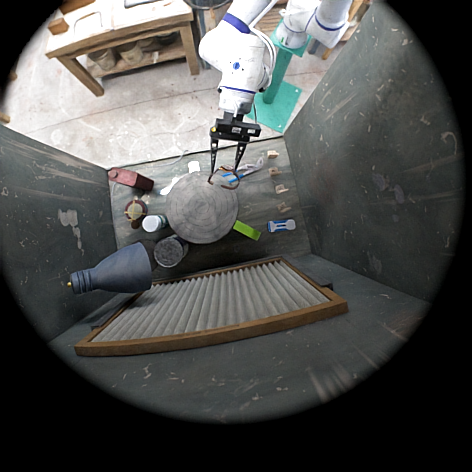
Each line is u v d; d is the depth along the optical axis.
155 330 0.449
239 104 0.550
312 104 0.674
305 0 0.952
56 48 1.300
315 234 0.860
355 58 0.427
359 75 0.430
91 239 0.769
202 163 1.002
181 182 0.863
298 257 0.921
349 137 0.520
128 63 1.801
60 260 0.586
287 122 1.981
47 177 0.602
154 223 0.778
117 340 0.435
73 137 1.970
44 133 1.981
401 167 0.372
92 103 2.022
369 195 0.485
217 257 0.939
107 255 0.852
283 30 1.159
